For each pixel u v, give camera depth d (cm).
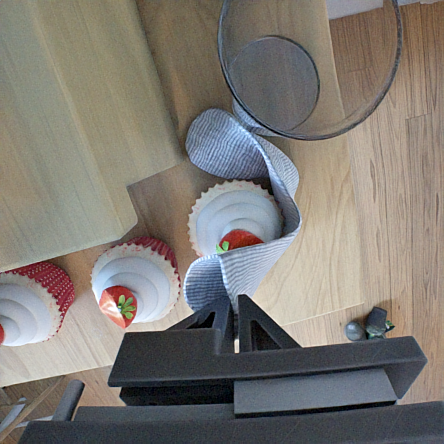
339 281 24.2
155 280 17.6
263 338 11.0
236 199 16.4
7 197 5.2
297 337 139.9
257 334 11.5
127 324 15.4
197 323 10.0
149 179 20.3
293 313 25.1
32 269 20.0
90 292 23.3
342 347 6.8
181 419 6.4
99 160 5.4
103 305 16.5
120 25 10.9
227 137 19.3
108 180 5.6
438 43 96.9
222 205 16.4
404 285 133.1
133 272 17.1
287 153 20.2
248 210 15.9
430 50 97.7
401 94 102.8
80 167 5.1
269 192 21.2
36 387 143.9
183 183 20.6
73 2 6.5
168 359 7.1
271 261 15.8
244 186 16.9
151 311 17.8
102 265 18.0
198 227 16.8
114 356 25.8
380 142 108.8
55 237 5.6
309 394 6.1
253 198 16.6
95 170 5.2
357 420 5.3
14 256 5.6
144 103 11.8
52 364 25.8
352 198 21.7
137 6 16.5
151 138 11.5
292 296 24.4
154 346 7.5
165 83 18.2
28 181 5.1
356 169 112.2
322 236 22.6
